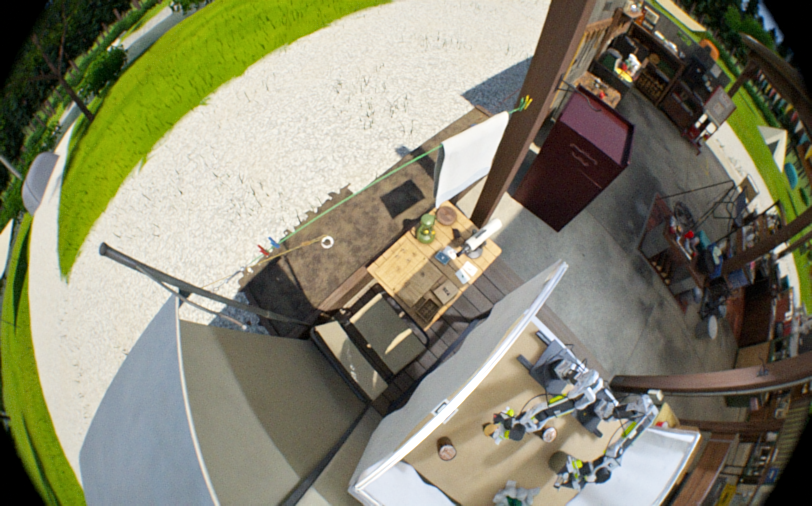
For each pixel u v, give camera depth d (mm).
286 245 2335
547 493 960
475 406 1166
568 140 1525
